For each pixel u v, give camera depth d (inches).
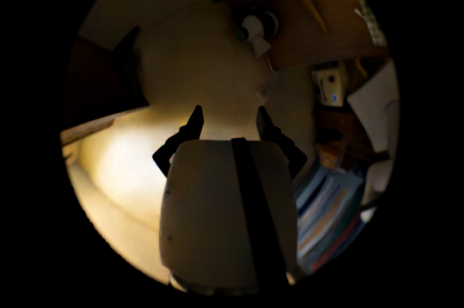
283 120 24.62
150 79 12.88
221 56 16.53
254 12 10.66
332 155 25.51
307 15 6.30
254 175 2.08
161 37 12.08
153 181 15.09
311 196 29.27
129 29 6.68
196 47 14.73
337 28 4.35
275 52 14.92
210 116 17.66
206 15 13.91
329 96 20.43
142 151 13.79
